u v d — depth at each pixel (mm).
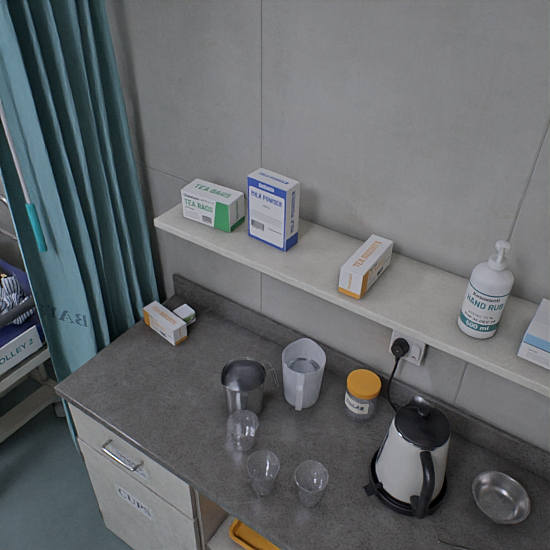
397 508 1226
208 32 1230
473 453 1362
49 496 2151
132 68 1425
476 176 1043
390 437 1194
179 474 1309
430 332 1030
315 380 1390
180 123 1427
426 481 1089
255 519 1218
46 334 1642
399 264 1200
